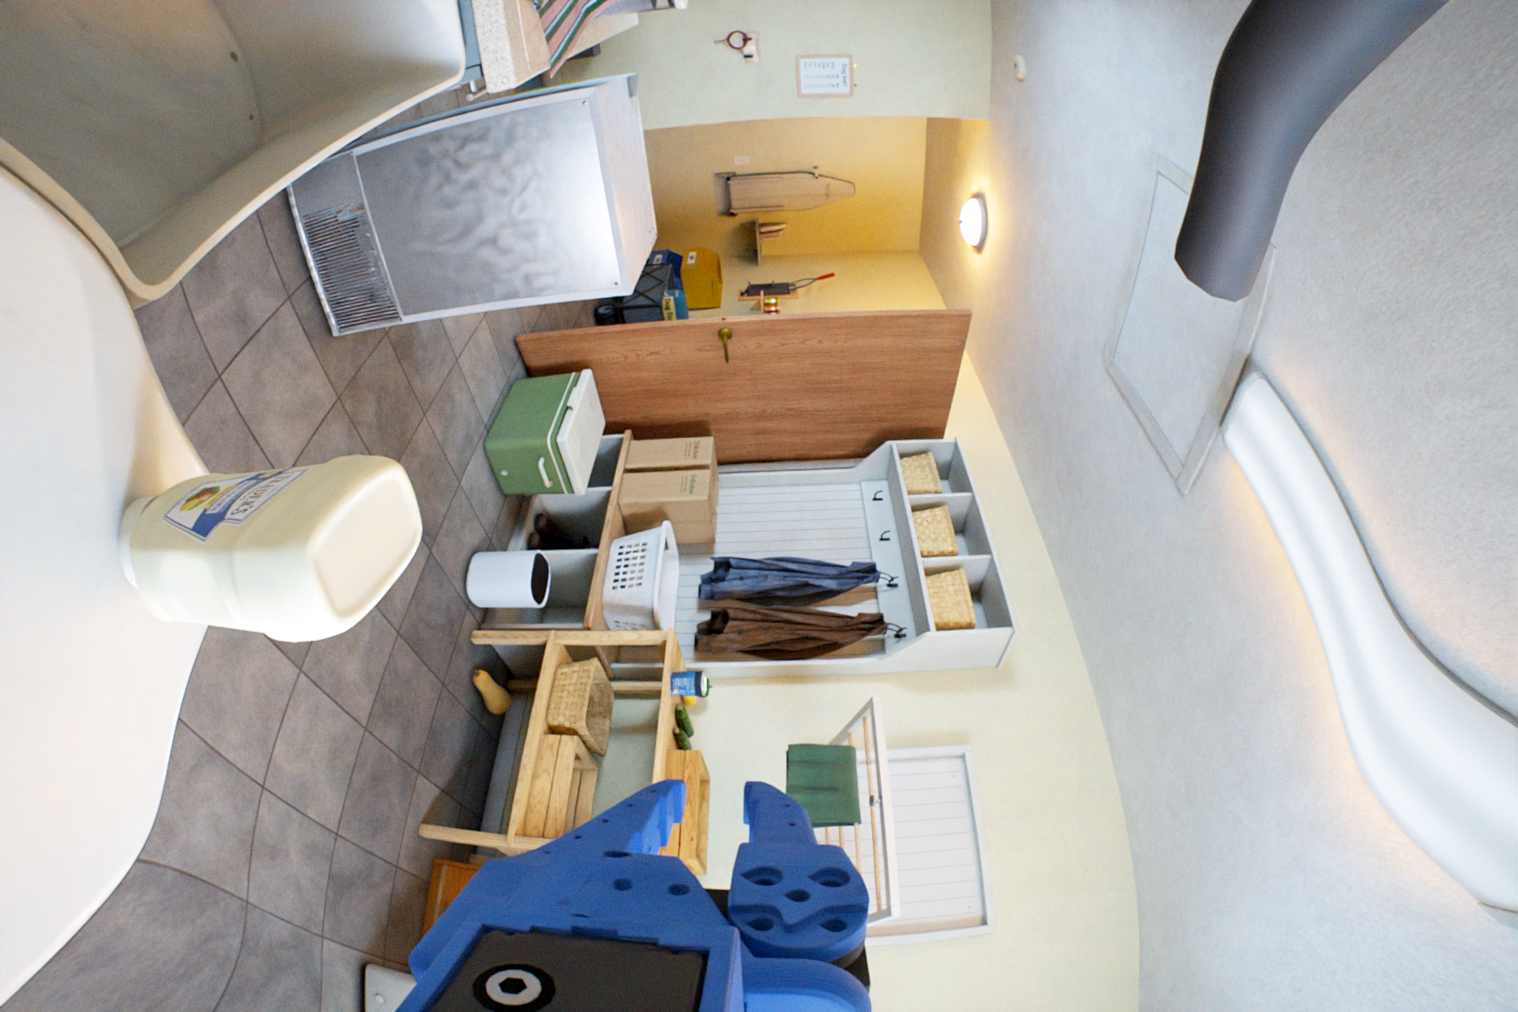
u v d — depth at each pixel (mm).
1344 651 860
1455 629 647
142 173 370
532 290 1423
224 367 1099
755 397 3051
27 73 313
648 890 82
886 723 2386
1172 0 1078
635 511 2819
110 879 143
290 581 151
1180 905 1428
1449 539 653
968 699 2416
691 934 58
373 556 185
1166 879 1580
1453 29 650
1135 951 1592
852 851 2050
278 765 1198
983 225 3379
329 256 1376
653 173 4731
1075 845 1953
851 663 2472
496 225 1313
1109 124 1790
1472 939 659
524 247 1350
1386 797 689
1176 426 1729
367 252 1339
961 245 3911
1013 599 2716
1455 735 616
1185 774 1616
